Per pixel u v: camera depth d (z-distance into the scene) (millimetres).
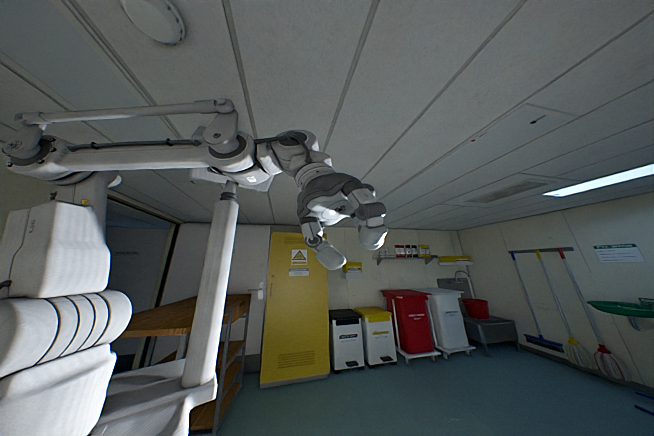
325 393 1495
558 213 1960
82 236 291
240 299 1536
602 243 1679
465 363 1907
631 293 1527
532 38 446
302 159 255
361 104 624
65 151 306
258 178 324
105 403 290
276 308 1733
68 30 416
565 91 588
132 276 2098
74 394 219
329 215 241
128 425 257
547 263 2023
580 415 1246
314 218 231
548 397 1415
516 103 629
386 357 1837
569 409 1298
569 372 1727
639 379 1474
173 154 284
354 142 819
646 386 1444
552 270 1982
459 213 2034
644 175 1177
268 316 1697
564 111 666
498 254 2491
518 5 392
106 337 269
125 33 425
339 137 785
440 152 902
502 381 1612
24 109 624
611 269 1626
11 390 190
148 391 317
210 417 1214
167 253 2003
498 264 2485
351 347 1845
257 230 2257
